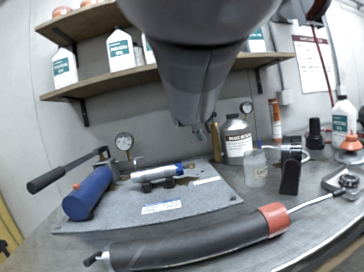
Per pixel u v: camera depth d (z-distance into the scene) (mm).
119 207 453
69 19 487
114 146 811
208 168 642
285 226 234
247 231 233
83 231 347
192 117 260
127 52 581
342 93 884
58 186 806
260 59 625
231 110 852
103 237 332
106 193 563
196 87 156
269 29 799
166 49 101
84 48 705
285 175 356
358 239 631
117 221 382
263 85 851
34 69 678
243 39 99
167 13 60
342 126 480
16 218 799
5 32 590
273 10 64
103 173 566
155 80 759
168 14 61
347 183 298
